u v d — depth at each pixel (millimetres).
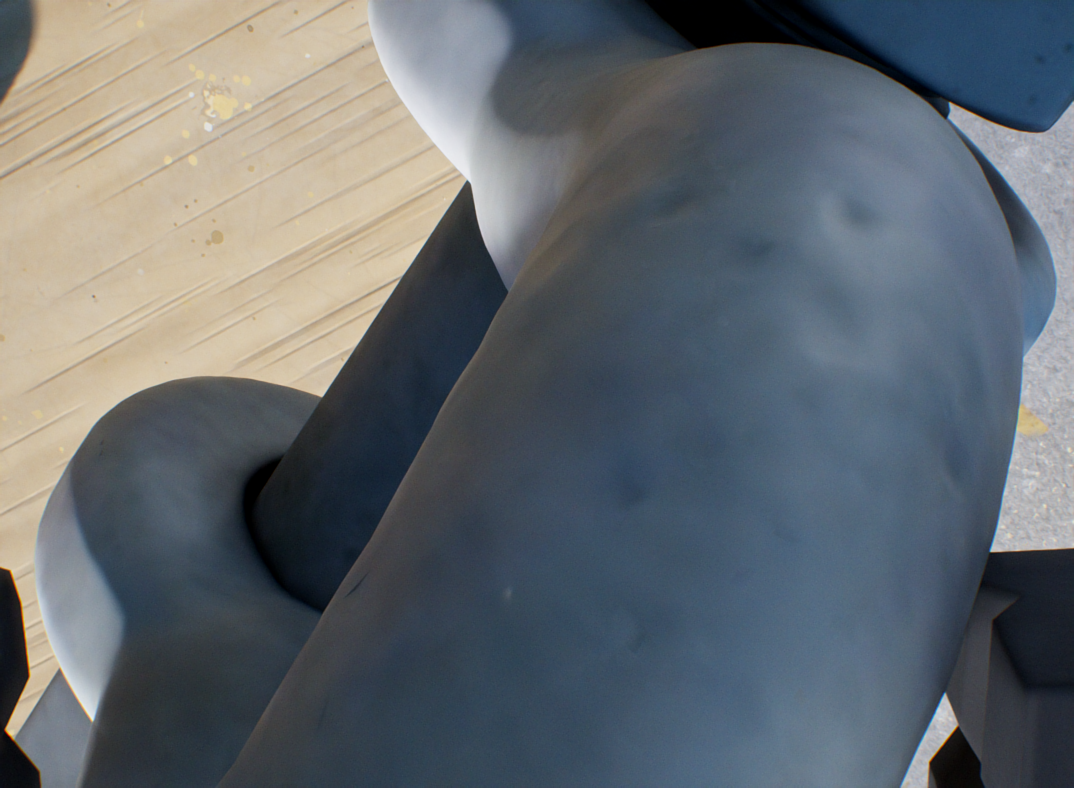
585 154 103
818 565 77
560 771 72
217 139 473
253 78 469
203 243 480
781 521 77
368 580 80
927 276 87
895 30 137
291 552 165
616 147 96
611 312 83
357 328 485
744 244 85
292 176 476
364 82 470
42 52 468
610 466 78
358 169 475
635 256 85
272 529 167
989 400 87
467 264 156
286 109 471
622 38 136
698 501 77
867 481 80
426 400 158
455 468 81
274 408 185
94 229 479
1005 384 90
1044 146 1285
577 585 75
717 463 78
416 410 158
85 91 470
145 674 150
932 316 86
